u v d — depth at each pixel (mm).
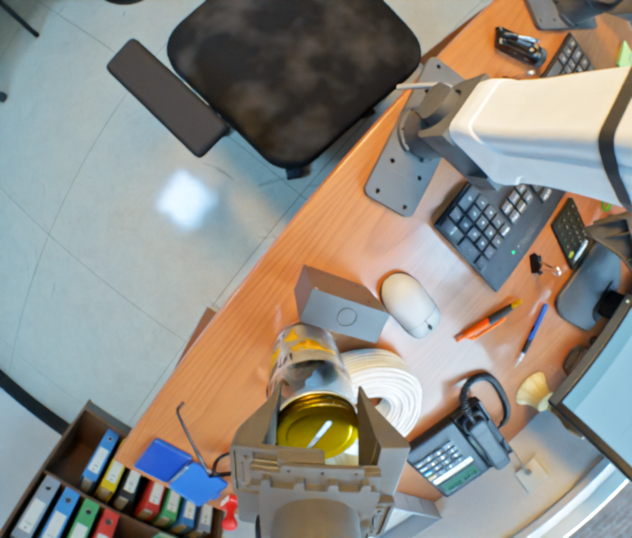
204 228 1046
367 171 317
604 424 268
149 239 1031
